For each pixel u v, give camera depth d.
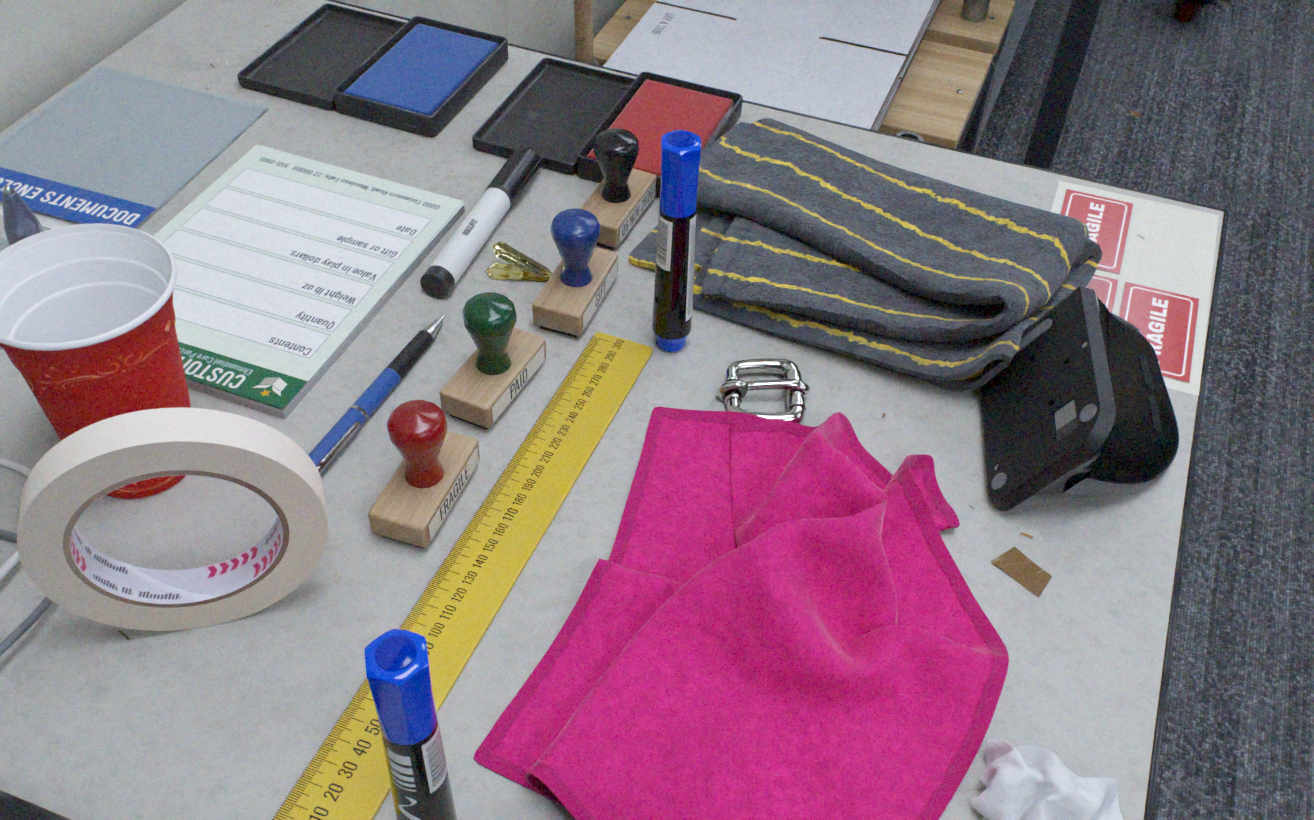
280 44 0.863
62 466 0.461
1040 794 0.477
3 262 0.536
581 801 0.477
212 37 0.879
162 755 0.496
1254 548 1.715
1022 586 0.569
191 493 0.590
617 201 0.730
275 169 0.760
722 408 0.642
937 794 0.493
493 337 0.603
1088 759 0.509
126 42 0.897
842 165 0.749
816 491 0.567
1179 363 0.677
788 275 0.686
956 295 0.651
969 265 0.679
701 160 0.758
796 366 0.654
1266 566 1.694
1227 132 2.440
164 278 0.550
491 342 0.607
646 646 0.518
